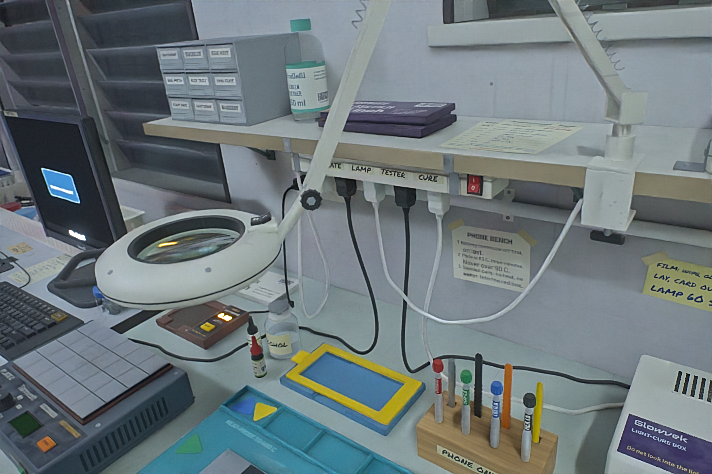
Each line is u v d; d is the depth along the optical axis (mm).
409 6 724
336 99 420
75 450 609
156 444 690
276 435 683
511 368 561
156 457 669
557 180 491
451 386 625
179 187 1325
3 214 1516
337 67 842
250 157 1067
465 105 730
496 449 571
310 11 832
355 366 799
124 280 379
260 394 753
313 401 741
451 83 730
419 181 606
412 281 922
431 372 778
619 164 454
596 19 579
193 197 1239
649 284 666
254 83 790
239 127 797
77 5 1349
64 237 1141
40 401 692
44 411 672
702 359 664
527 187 720
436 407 605
